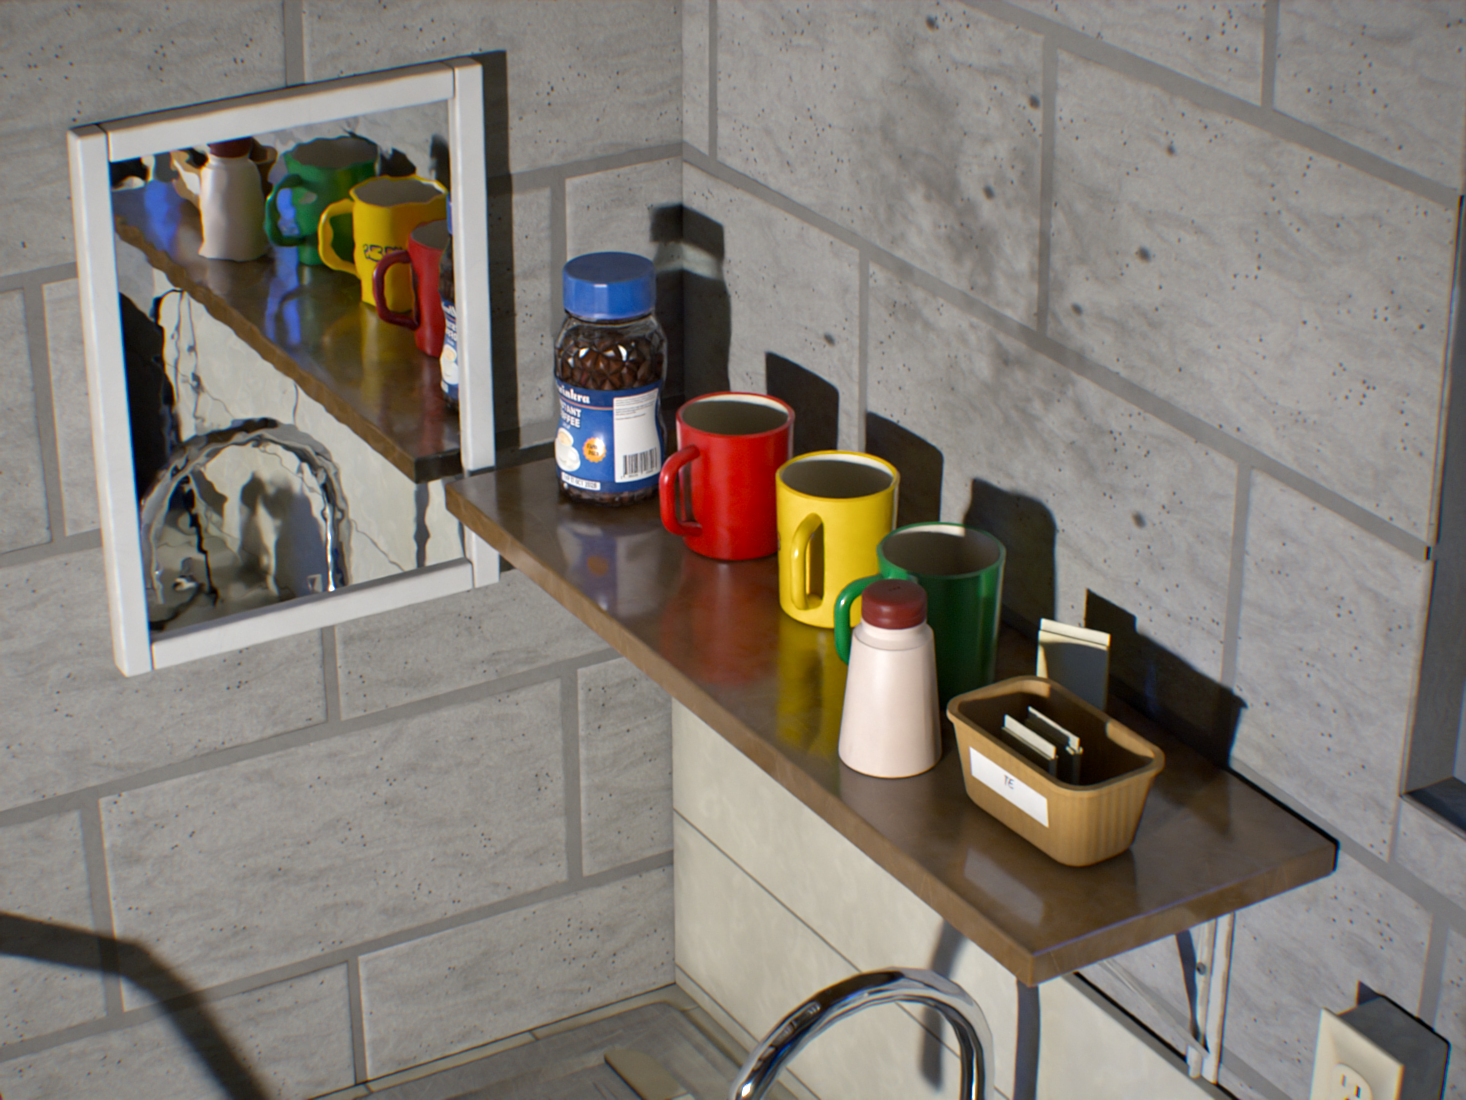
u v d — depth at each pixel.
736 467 2.013
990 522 1.962
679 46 2.179
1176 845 1.708
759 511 2.032
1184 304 1.727
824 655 1.923
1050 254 1.833
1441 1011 1.658
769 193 2.117
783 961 2.329
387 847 2.316
